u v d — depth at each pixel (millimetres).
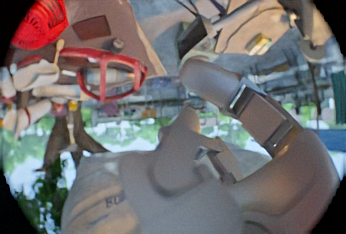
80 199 597
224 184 67
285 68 1171
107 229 422
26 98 154
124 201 810
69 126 630
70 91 425
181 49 322
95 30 153
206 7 643
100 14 121
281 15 113
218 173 63
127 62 332
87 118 6758
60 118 1565
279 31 194
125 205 751
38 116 256
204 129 22741
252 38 307
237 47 405
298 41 576
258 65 1869
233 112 60
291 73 1851
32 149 5170
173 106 6237
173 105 5968
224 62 1927
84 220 398
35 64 115
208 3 586
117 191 942
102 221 477
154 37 1117
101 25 146
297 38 533
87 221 407
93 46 219
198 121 52
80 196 630
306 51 118
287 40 712
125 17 159
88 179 971
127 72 433
